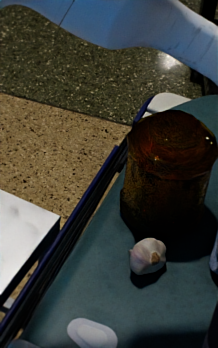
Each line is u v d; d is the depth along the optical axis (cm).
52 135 246.2
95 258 129.6
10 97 257.3
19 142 242.6
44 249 149.0
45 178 232.7
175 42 97.1
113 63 275.1
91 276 126.9
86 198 156.7
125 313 122.4
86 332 119.0
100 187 159.9
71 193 229.3
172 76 272.9
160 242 127.2
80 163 238.5
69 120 251.9
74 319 120.7
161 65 276.8
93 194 158.1
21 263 141.0
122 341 118.7
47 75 267.1
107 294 124.6
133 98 262.6
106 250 131.0
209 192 142.7
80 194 229.4
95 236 133.1
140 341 119.0
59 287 125.2
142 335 119.8
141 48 282.9
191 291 126.5
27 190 228.6
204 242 134.1
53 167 236.2
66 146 243.2
